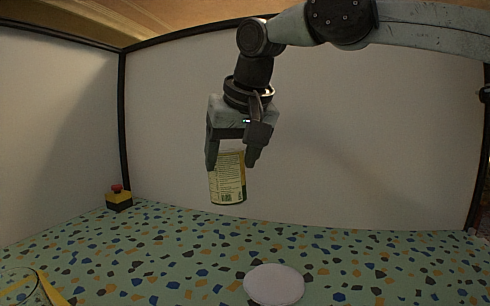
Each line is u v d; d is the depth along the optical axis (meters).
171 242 0.430
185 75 0.554
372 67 0.411
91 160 0.545
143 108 0.618
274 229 0.507
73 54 0.432
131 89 0.624
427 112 0.385
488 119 0.311
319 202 0.502
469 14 0.081
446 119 0.370
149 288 0.281
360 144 0.450
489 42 0.076
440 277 0.252
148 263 0.346
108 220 0.497
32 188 0.355
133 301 0.246
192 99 0.559
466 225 0.373
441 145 0.384
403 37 0.124
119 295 0.251
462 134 0.359
